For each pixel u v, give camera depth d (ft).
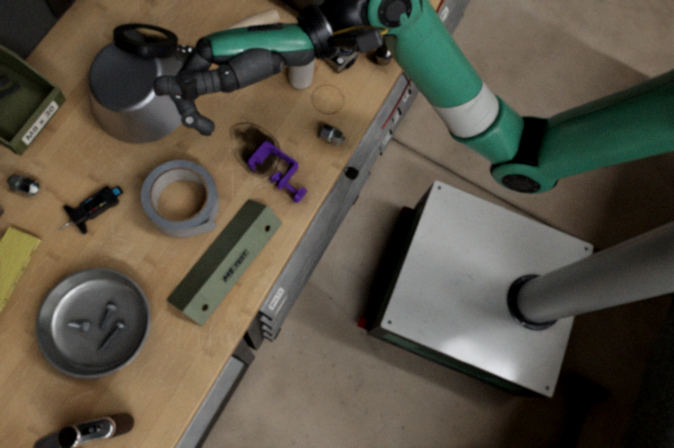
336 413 5.729
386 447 5.695
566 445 5.780
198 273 2.786
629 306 6.361
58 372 2.652
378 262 6.183
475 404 5.900
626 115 2.278
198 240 2.884
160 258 2.840
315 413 5.707
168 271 2.827
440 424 5.810
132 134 2.897
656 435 3.663
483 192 6.531
